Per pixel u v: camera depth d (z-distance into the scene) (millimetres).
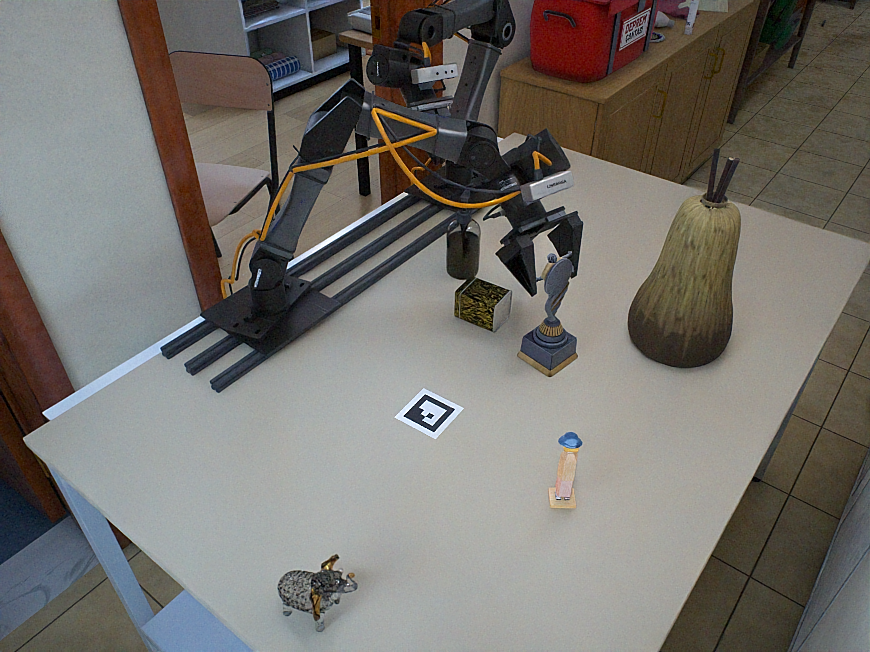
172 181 1570
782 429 1931
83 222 1455
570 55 2288
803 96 4313
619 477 1087
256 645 885
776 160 3663
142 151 1498
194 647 1471
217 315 1345
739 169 3586
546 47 2325
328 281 1460
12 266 1359
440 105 1390
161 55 1431
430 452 1124
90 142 1399
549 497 1052
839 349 2537
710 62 2974
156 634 1492
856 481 1982
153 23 1391
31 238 1382
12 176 1307
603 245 1581
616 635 896
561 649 883
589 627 904
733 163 1093
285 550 988
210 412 1189
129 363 1285
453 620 911
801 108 4174
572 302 1422
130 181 1503
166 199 1593
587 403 1207
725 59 3119
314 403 1206
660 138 2846
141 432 1155
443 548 992
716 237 1137
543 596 937
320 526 1019
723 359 1293
